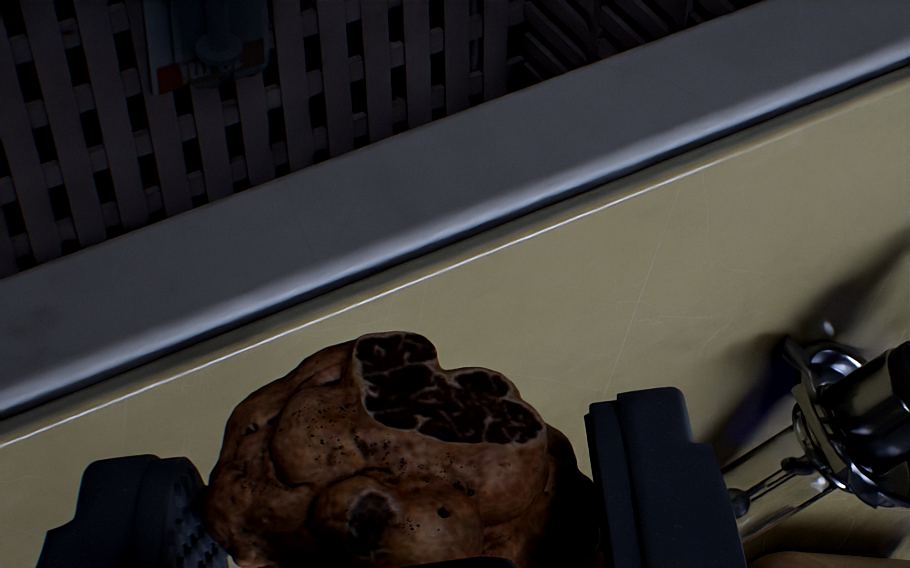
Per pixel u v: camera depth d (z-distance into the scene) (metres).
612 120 0.361
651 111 0.364
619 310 0.384
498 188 0.349
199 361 0.327
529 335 0.373
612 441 0.224
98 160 0.694
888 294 0.439
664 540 0.208
